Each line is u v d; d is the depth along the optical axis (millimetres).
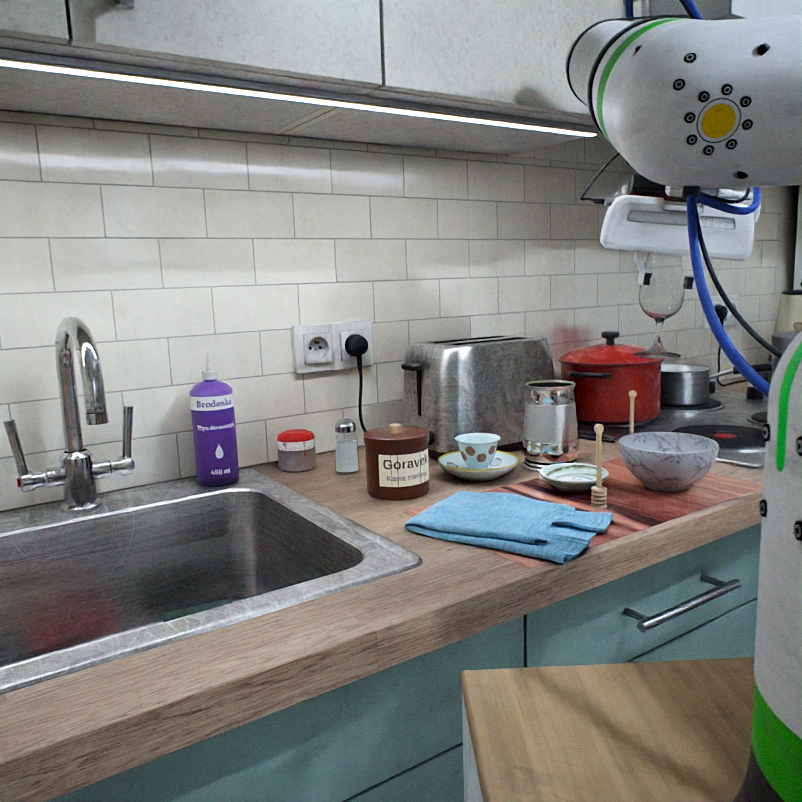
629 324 1688
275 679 564
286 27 800
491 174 1399
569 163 1514
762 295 1993
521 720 421
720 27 518
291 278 1189
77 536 939
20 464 931
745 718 415
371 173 1249
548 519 854
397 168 1278
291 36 805
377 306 1290
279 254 1171
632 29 655
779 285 2051
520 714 427
